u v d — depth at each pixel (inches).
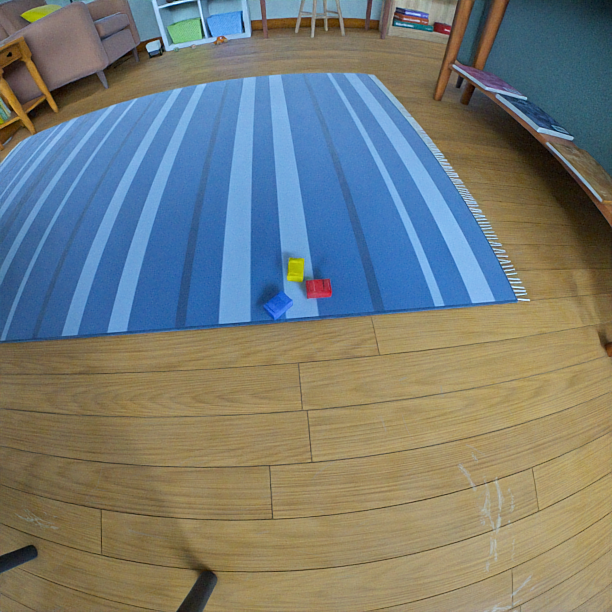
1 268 23.10
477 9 25.66
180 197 25.44
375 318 18.73
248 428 15.72
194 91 40.44
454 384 16.29
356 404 16.12
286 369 17.34
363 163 26.90
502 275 19.78
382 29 59.48
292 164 27.09
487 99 39.55
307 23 71.08
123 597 10.72
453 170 26.72
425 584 10.90
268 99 36.11
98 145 33.59
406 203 23.80
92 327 19.05
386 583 11.20
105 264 21.94
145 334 18.86
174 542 12.63
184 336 18.68
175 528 13.03
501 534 11.63
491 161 28.16
